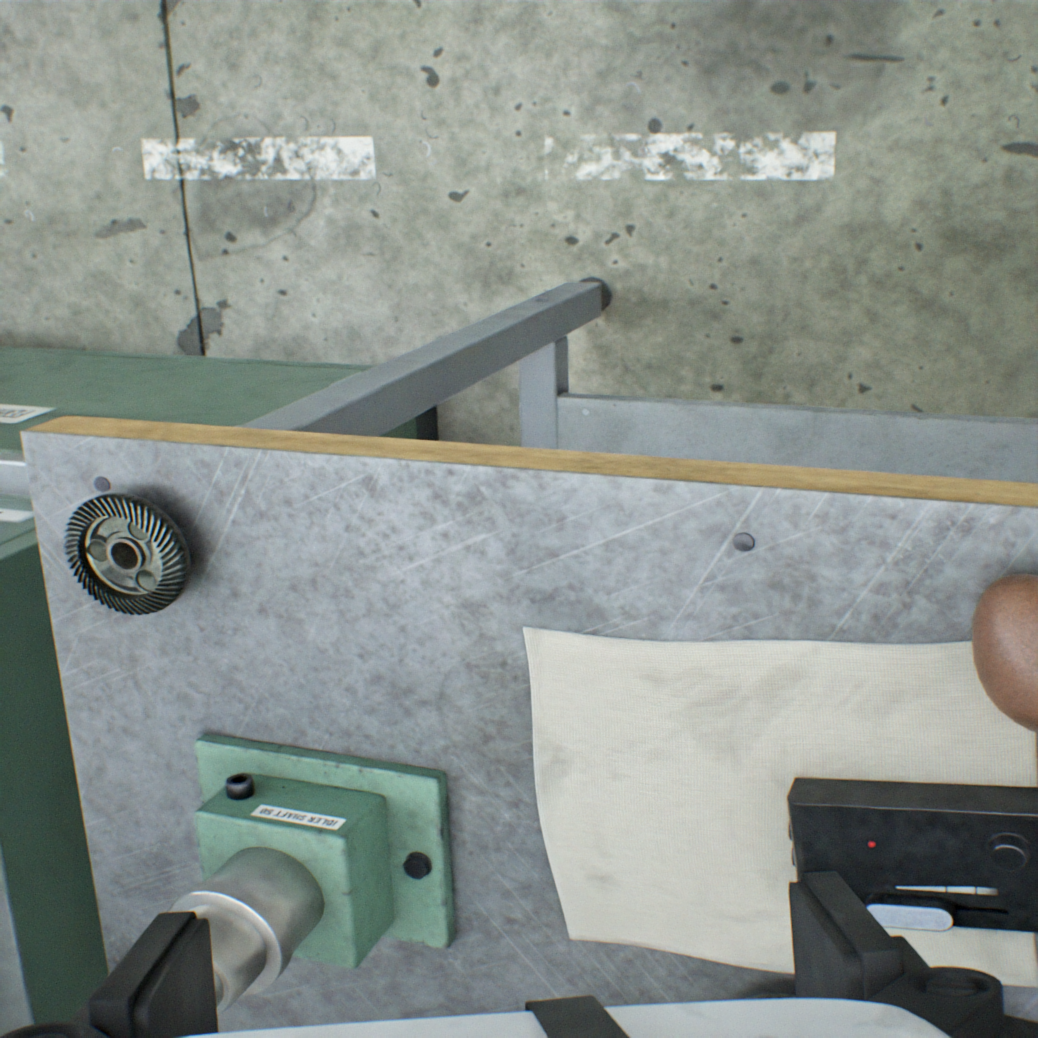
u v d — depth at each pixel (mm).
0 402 1444
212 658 790
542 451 710
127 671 816
